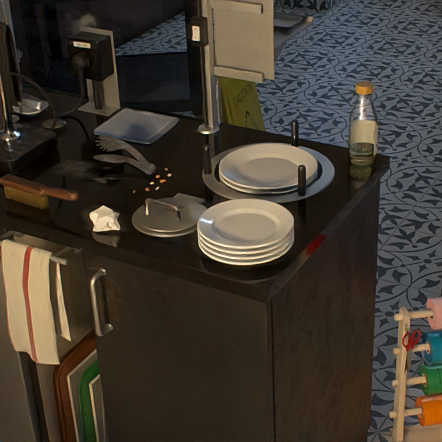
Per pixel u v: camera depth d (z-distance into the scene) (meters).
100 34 2.224
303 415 1.948
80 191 1.956
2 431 2.276
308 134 4.065
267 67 2.067
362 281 2.085
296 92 4.458
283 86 4.527
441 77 4.538
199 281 1.697
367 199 1.998
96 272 1.853
